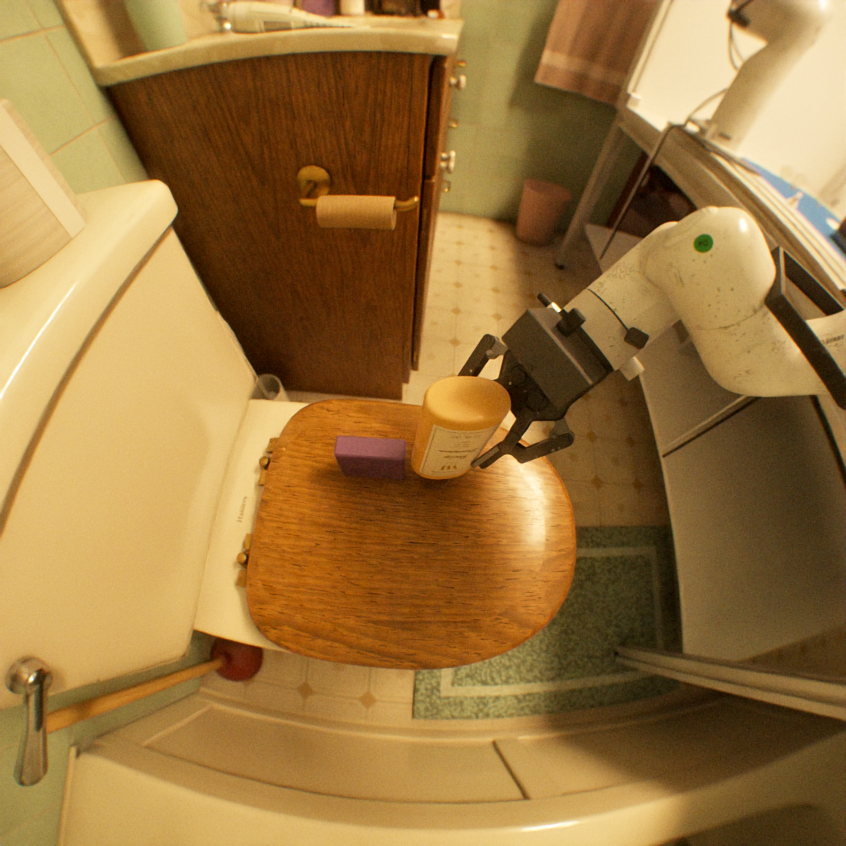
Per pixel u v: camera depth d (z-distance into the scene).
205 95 0.275
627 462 0.973
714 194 0.461
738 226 0.127
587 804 0.330
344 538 0.394
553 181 1.257
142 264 0.229
